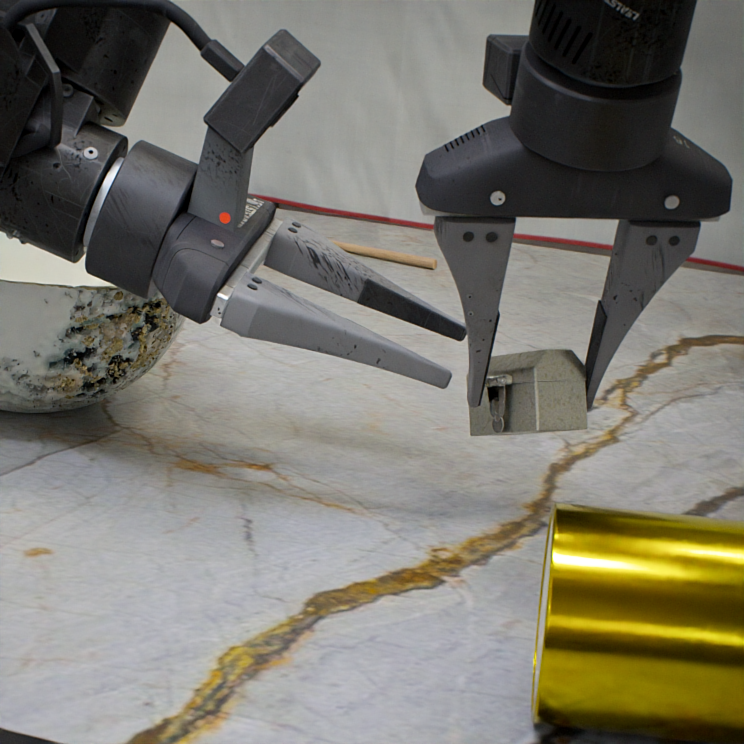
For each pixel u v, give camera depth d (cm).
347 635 78.2
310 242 93.8
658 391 111.9
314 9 146.7
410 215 147.9
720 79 138.0
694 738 69.7
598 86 78.7
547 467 98.5
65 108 89.1
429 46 143.6
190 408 104.0
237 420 102.6
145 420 101.7
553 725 70.7
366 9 144.8
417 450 99.8
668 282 136.2
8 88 84.6
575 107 78.4
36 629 77.1
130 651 75.7
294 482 94.4
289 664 75.4
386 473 96.3
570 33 77.1
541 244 176.1
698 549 68.3
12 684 72.5
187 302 85.4
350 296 93.8
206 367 111.1
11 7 86.5
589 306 128.8
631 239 84.7
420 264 135.7
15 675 73.2
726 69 137.6
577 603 67.6
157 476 94.0
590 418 106.4
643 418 107.0
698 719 68.4
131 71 90.3
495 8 141.7
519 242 176.8
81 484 92.4
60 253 90.5
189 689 72.9
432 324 93.4
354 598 81.7
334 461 97.5
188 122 153.5
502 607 81.8
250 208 92.8
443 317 93.1
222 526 88.5
